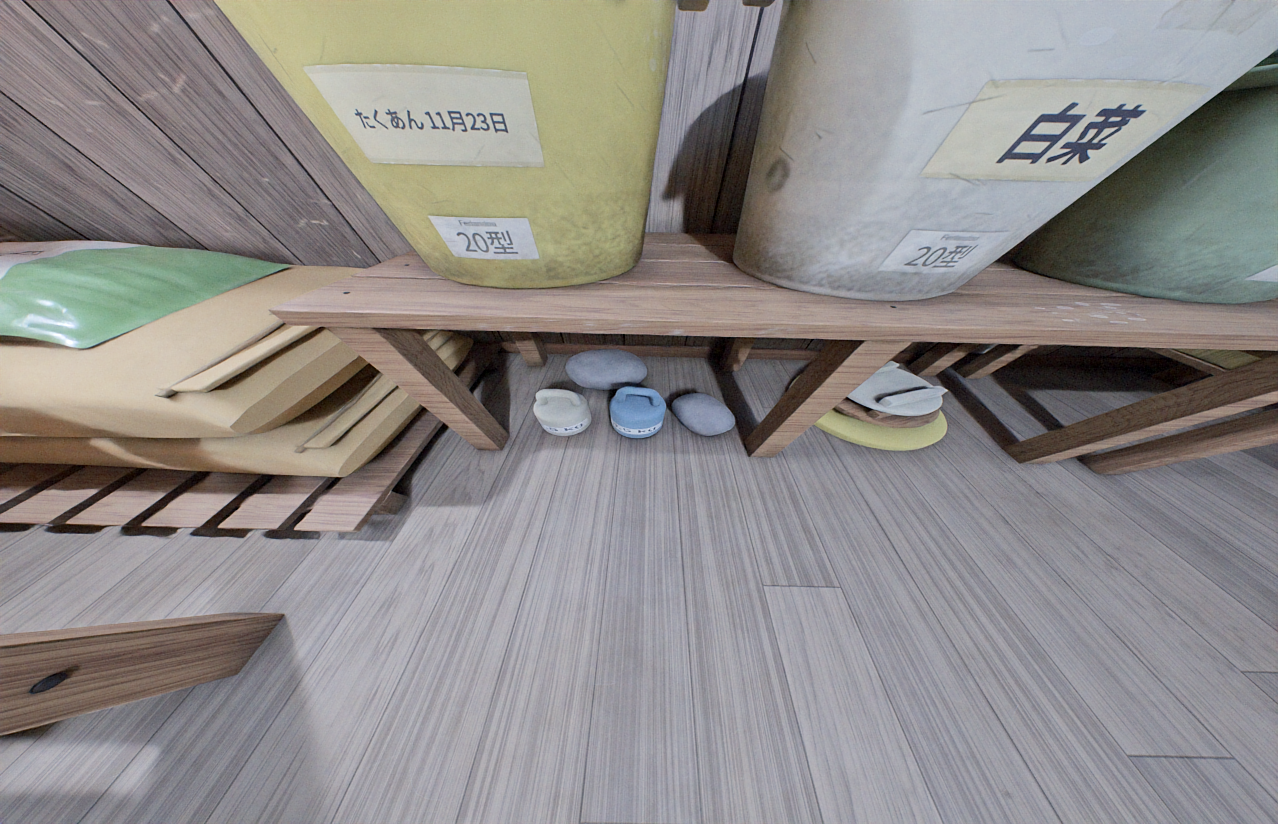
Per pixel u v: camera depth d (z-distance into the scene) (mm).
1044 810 282
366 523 483
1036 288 352
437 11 151
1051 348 836
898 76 182
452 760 298
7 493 453
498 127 194
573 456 597
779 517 505
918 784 292
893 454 617
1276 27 149
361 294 297
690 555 454
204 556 439
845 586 426
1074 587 431
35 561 430
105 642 255
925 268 269
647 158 273
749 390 775
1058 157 192
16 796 277
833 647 372
